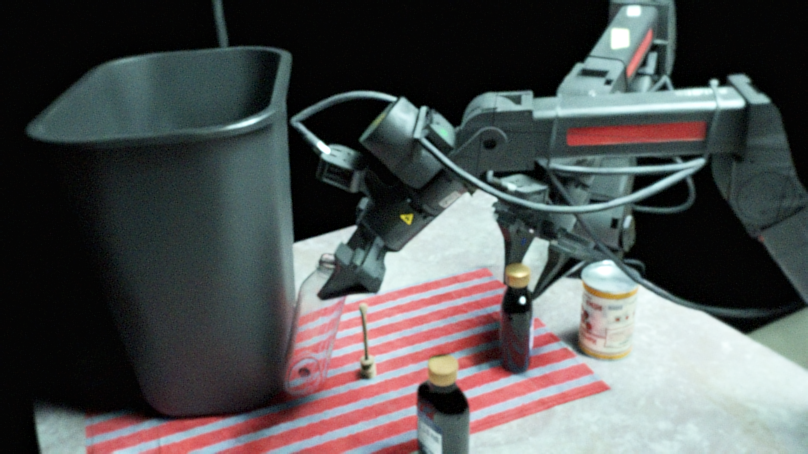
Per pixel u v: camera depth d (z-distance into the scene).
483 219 1.353
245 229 0.772
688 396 0.888
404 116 0.702
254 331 0.839
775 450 0.801
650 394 0.895
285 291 0.878
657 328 1.017
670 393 0.894
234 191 0.745
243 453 0.839
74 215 0.762
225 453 0.840
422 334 1.031
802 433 0.822
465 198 1.441
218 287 0.794
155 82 1.012
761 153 0.640
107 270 0.781
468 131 0.686
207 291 0.795
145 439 0.869
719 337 0.990
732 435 0.825
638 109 0.658
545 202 0.857
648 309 1.060
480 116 0.677
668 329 1.013
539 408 0.880
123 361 1.012
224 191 0.740
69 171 0.720
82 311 1.140
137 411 0.915
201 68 1.012
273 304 0.847
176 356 0.835
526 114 0.673
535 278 1.154
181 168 0.720
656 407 0.873
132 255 0.764
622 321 0.928
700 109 0.648
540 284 0.898
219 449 0.847
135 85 0.999
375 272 0.726
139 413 0.912
